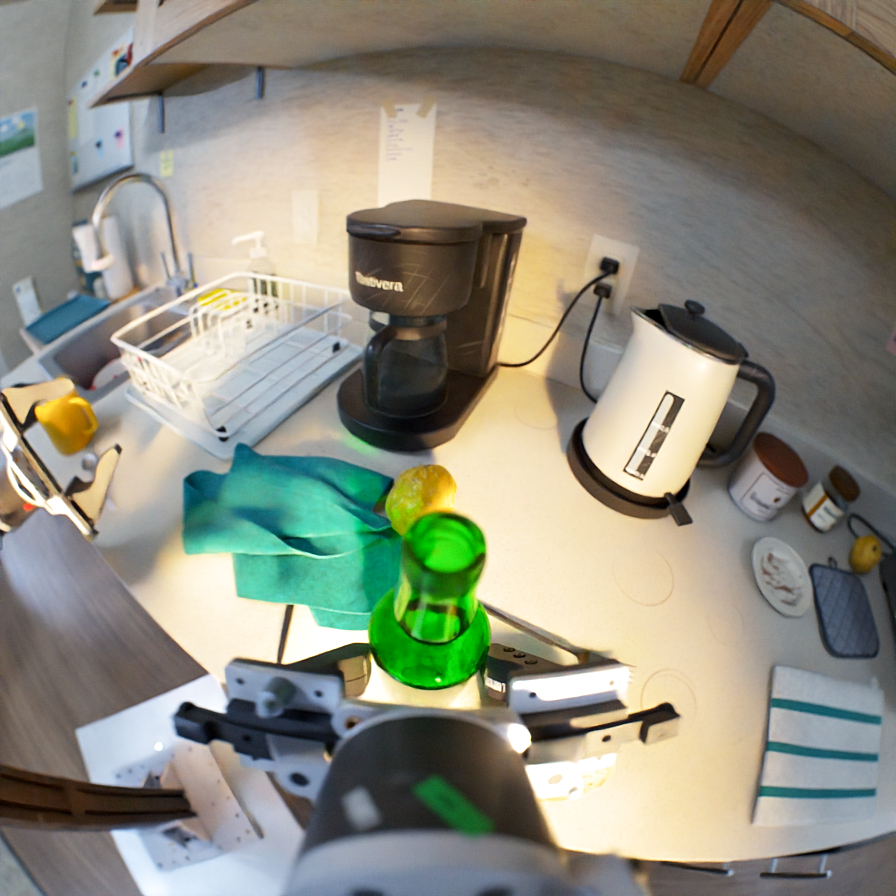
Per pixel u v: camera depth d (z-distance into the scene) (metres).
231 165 0.588
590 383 0.598
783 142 0.248
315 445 0.453
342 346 0.625
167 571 0.299
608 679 0.109
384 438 0.439
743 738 0.223
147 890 0.180
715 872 0.272
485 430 0.509
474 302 0.462
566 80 0.329
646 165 0.368
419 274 0.323
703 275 0.426
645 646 0.305
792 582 0.354
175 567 0.305
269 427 0.454
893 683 0.215
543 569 0.364
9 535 0.972
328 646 0.283
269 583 0.300
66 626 0.833
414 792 0.050
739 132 0.274
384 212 0.340
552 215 0.471
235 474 0.379
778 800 0.158
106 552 0.293
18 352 0.936
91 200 0.827
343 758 0.067
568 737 0.096
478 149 0.444
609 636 0.313
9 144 0.406
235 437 0.441
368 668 0.163
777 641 0.299
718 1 0.081
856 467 0.431
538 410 0.557
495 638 0.307
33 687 0.605
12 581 0.838
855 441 0.417
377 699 0.257
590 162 0.398
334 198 0.577
